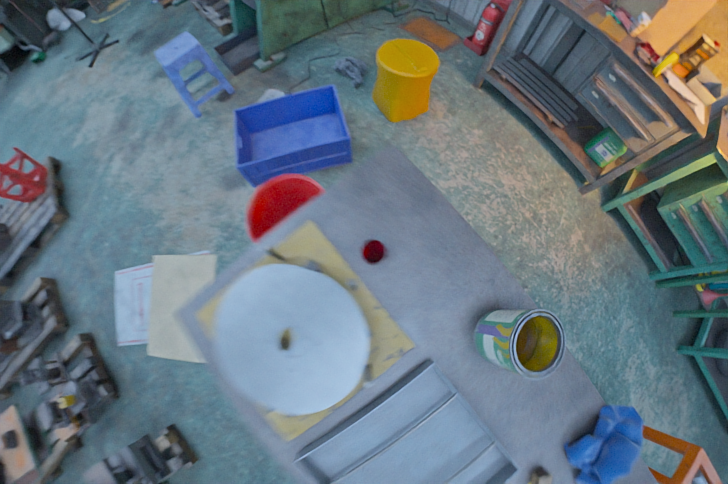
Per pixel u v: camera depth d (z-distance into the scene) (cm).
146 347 118.9
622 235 140.4
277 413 40.2
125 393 111.0
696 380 112.5
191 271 130.2
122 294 125.5
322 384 37.9
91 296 124.3
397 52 121.4
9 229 121.3
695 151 99.6
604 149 122.4
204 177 144.9
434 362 43.5
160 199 141.3
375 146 150.6
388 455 38.9
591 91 100.1
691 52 62.5
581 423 39.6
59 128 160.9
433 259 48.1
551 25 131.9
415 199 51.0
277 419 39.9
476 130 155.8
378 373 42.5
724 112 69.8
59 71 186.0
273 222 116.1
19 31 163.7
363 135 152.4
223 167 146.6
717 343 101.4
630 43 75.0
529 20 141.8
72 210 139.2
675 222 99.2
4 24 146.9
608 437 37.1
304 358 38.9
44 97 175.1
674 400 110.0
